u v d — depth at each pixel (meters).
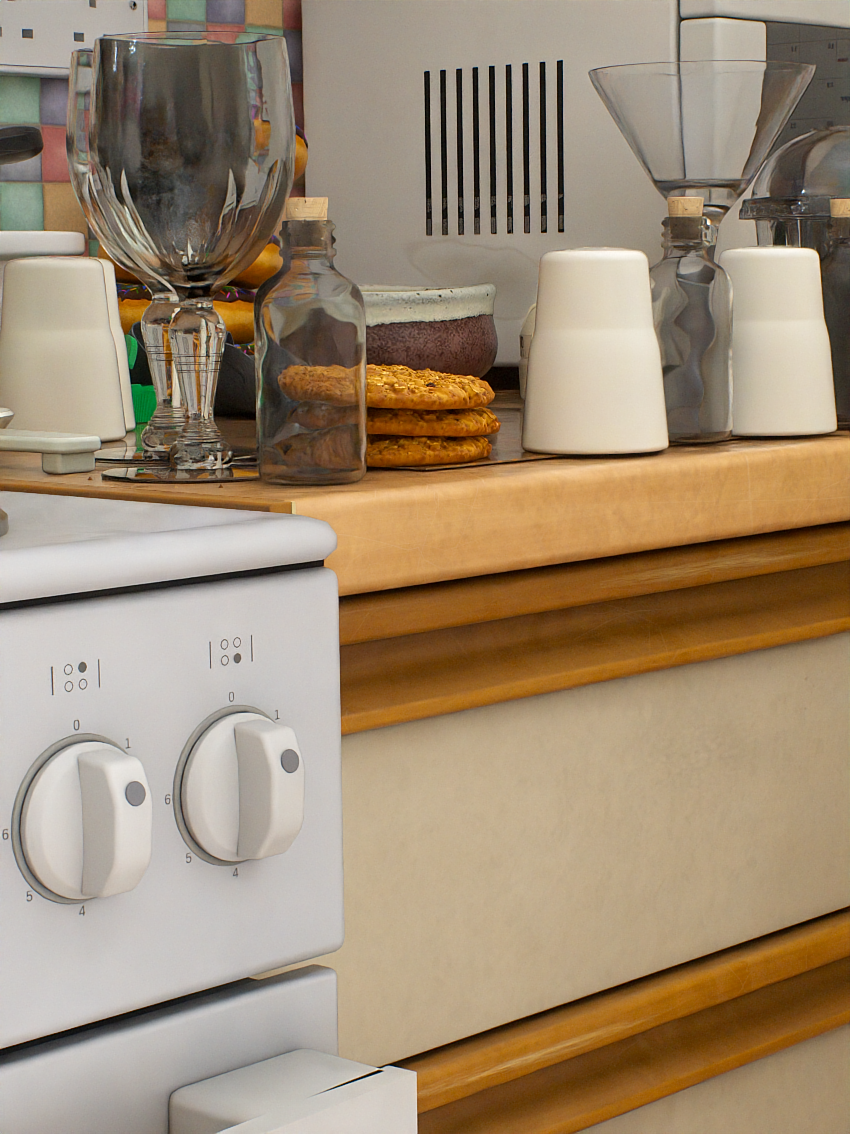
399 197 1.587
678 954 1.068
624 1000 1.032
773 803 1.111
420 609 0.924
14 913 0.724
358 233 1.613
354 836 0.921
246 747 0.767
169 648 0.760
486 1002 0.980
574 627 1.017
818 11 1.482
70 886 0.729
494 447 1.066
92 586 0.733
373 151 1.598
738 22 1.428
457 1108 0.986
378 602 0.909
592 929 1.025
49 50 1.487
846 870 1.156
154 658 0.756
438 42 1.553
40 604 0.730
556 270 1.020
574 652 1.006
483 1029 0.980
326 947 0.818
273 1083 0.778
